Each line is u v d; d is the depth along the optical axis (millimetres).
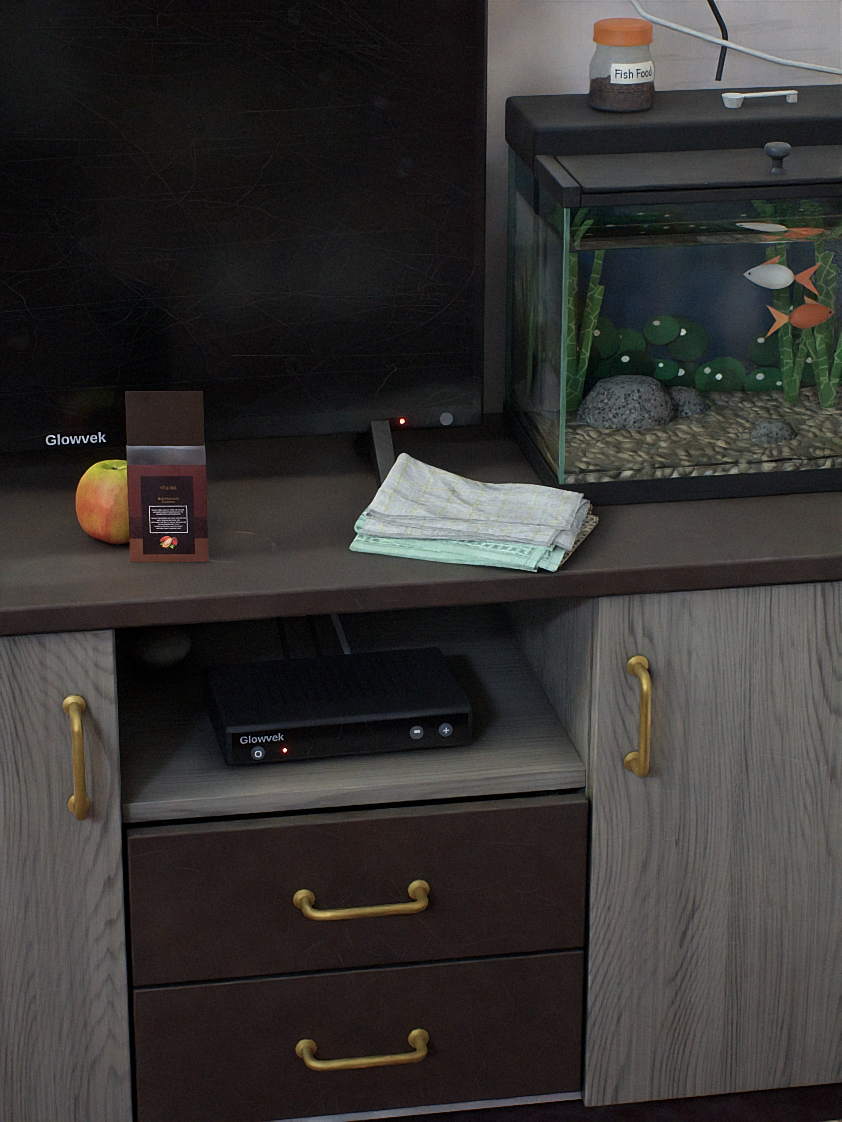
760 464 2557
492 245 2734
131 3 2392
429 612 2822
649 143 2540
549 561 2391
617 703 2455
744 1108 2733
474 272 2532
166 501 2387
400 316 2533
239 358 2521
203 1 2402
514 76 2678
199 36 2412
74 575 2381
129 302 2485
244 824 2441
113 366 2503
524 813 2477
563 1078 2583
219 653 2726
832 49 2724
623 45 2544
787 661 2469
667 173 2468
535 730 2568
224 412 2537
